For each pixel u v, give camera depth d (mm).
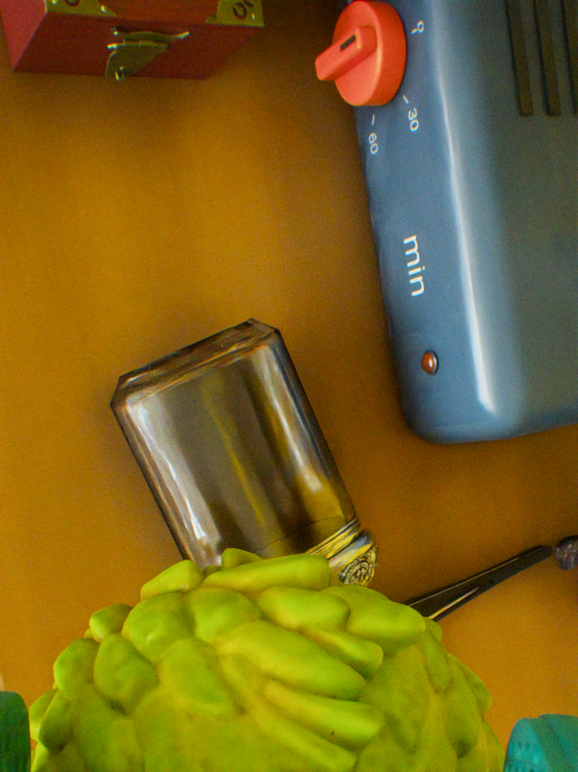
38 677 305
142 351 315
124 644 167
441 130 303
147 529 320
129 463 315
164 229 316
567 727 148
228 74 324
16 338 295
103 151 304
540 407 321
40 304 298
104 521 313
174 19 270
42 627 305
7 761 147
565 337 322
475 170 302
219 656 160
